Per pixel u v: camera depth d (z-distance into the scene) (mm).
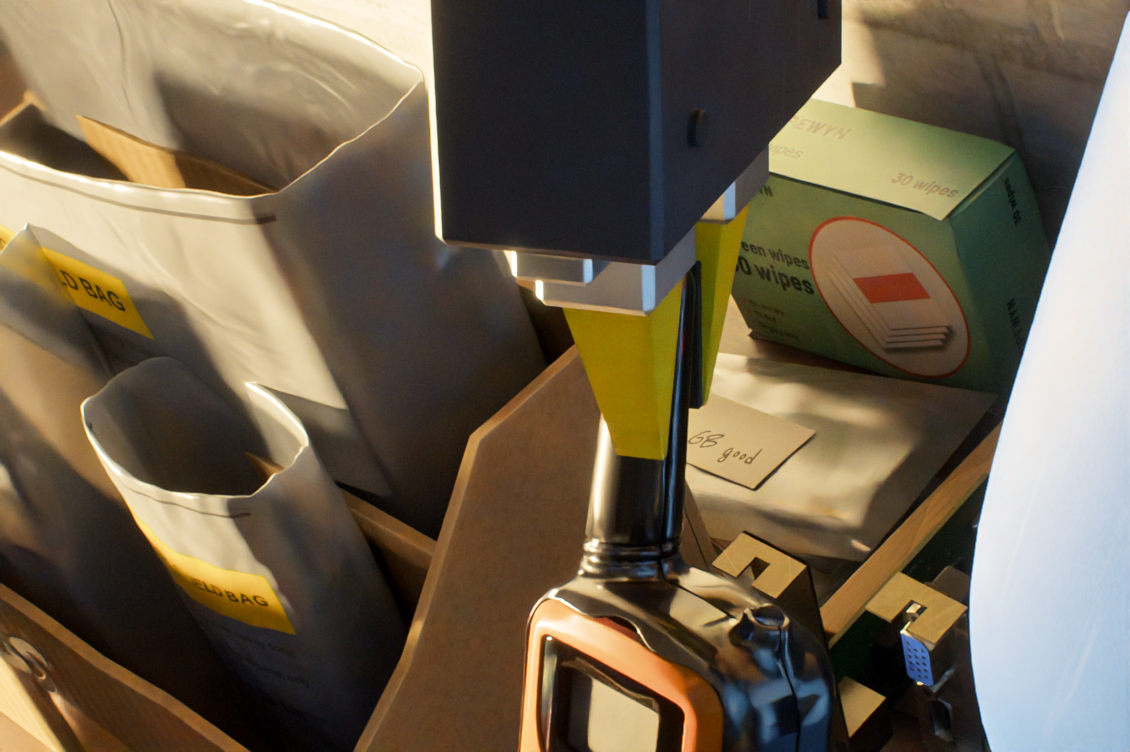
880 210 750
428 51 390
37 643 707
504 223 396
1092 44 721
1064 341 258
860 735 624
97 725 717
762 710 440
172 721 646
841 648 628
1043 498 275
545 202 392
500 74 386
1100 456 257
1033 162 776
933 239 742
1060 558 276
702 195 405
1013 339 766
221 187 734
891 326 784
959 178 744
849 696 628
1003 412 775
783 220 787
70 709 731
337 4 1031
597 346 433
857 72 811
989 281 750
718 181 413
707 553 657
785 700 443
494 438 598
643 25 375
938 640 537
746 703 438
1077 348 254
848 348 809
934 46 774
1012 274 756
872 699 626
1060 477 268
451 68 388
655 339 430
